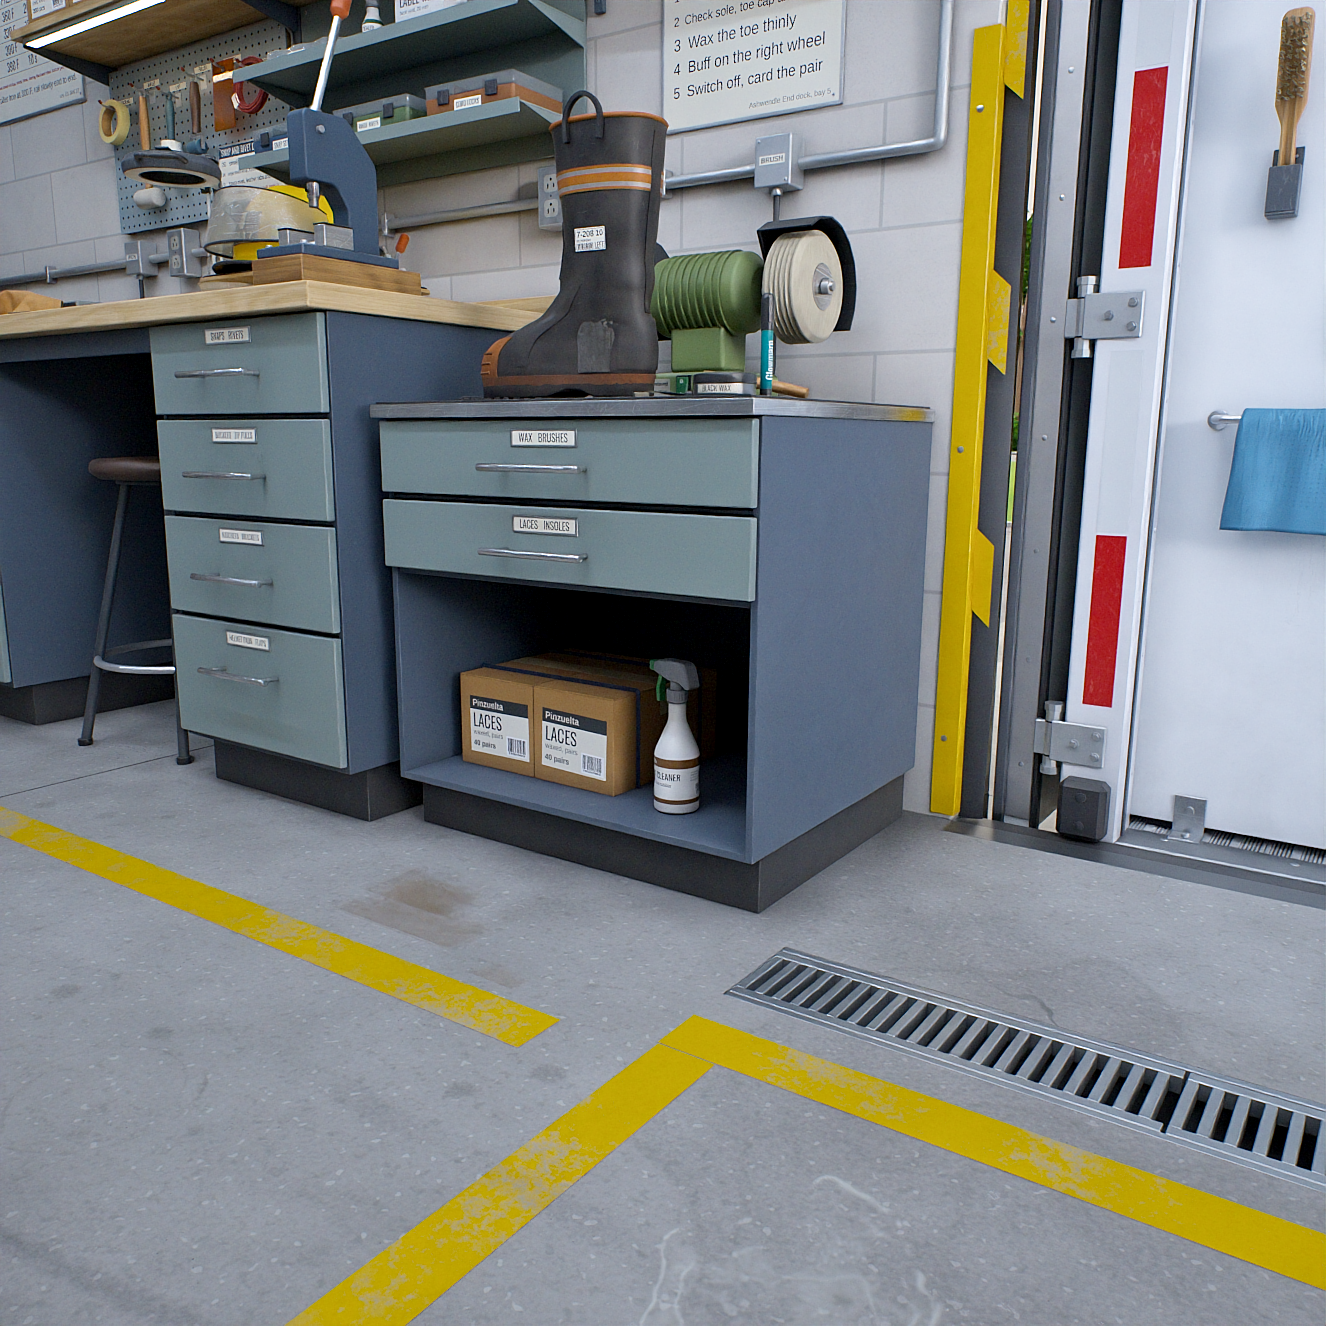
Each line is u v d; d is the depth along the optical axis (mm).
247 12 2628
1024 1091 1170
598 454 1562
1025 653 1963
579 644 2283
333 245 1833
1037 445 1895
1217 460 1816
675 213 2123
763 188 1962
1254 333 1758
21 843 1860
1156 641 1913
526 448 1634
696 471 1475
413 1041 1259
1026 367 1883
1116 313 1763
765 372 1511
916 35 1817
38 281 3425
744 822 1680
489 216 2381
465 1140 1082
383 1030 1282
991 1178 1031
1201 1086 1189
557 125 1583
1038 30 1887
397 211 2530
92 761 2332
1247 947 1506
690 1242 947
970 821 2006
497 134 2268
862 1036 1275
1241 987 1395
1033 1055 1240
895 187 1876
